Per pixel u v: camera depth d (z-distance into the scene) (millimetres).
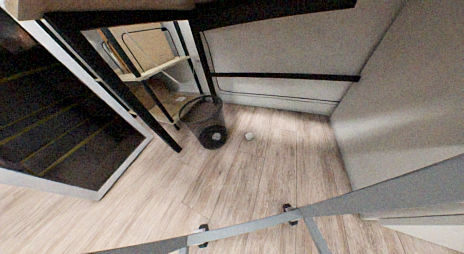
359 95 497
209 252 370
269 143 677
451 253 272
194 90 1164
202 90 1117
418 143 255
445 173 61
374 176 356
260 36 609
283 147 642
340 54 527
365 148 416
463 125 187
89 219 489
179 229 429
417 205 76
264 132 747
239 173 569
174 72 1081
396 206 89
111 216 489
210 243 387
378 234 334
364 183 388
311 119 770
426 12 268
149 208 499
